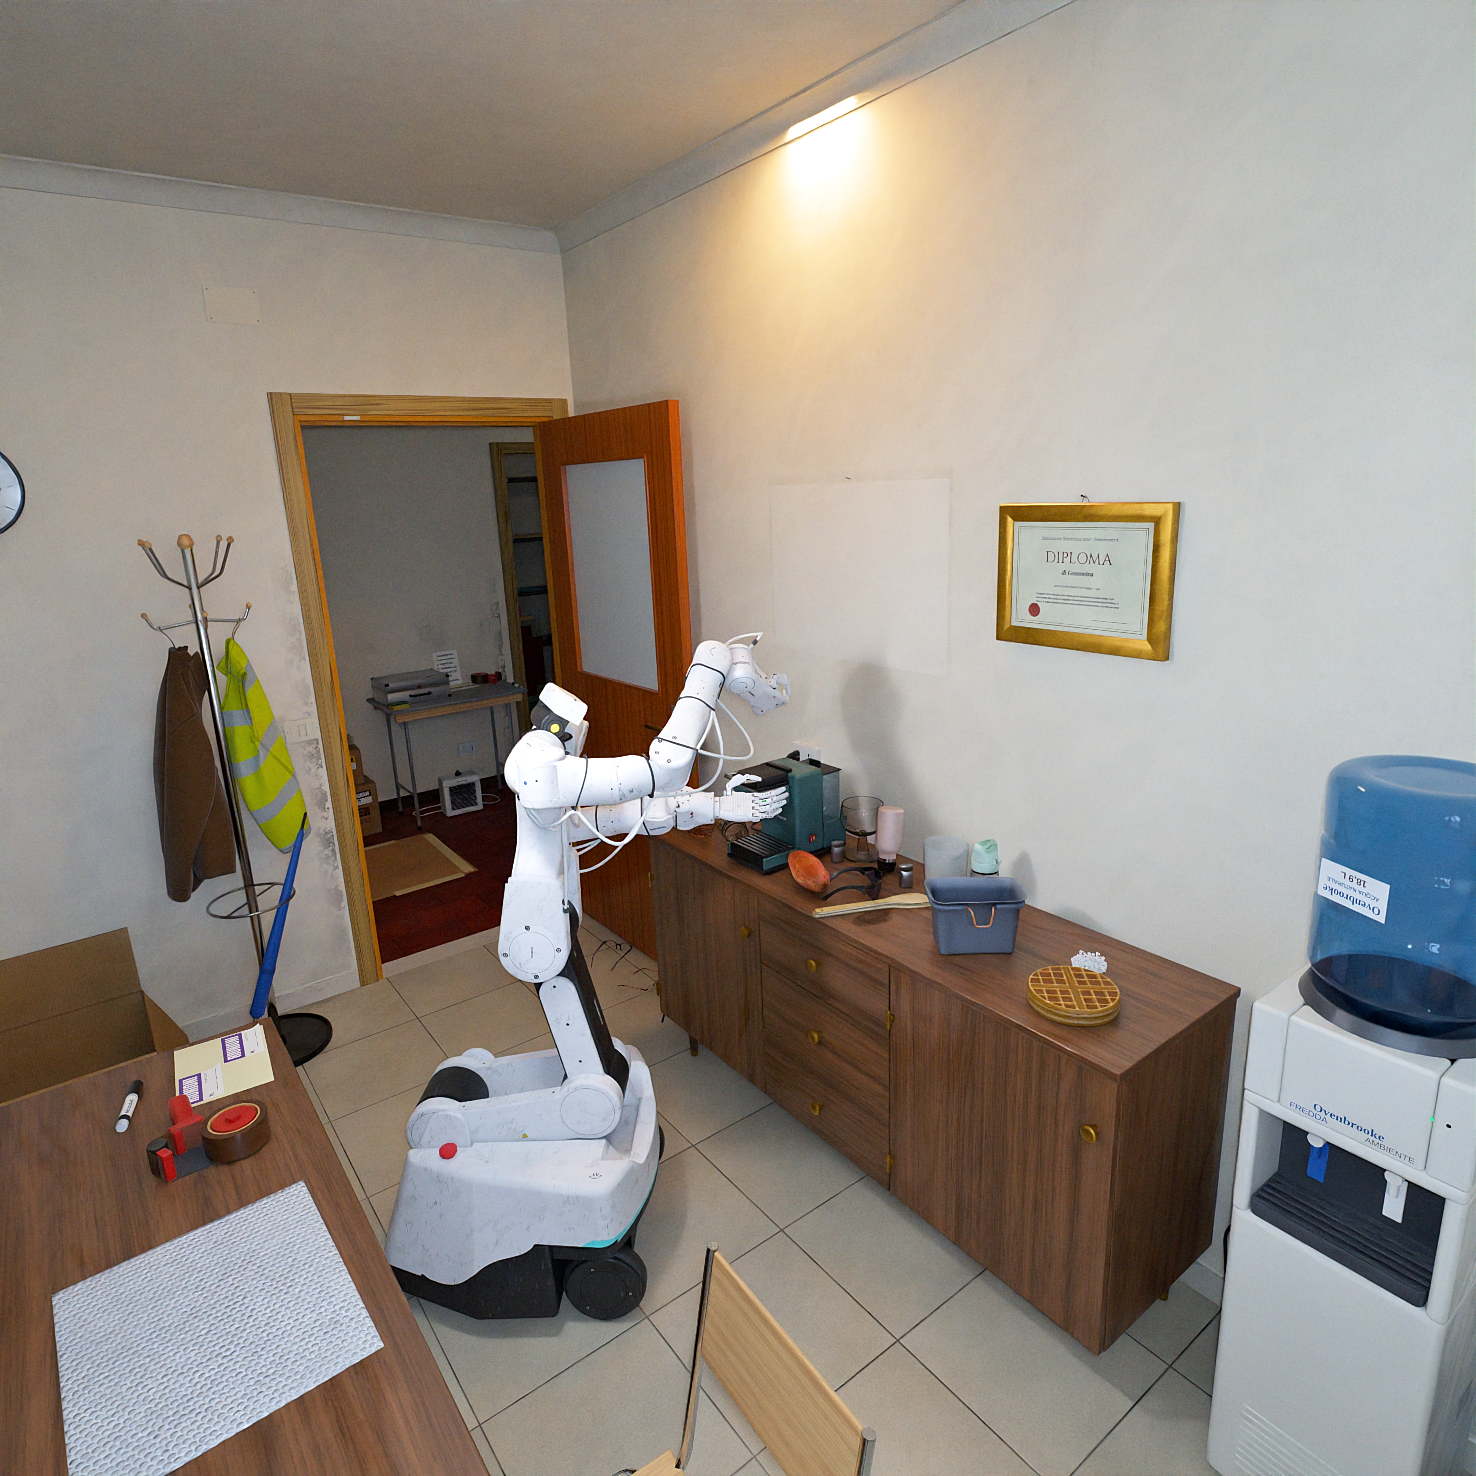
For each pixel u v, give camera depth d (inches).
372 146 101.74
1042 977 73.98
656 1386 76.55
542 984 82.55
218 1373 46.85
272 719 118.38
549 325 141.61
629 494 127.18
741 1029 104.31
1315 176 60.93
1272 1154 63.01
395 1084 117.53
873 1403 74.38
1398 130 57.02
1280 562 66.92
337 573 203.95
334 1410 44.81
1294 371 63.98
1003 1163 75.06
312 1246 54.69
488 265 134.59
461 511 218.04
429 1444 43.01
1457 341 56.57
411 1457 42.46
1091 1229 68.96
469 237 131.94
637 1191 82.85
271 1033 76.99
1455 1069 51.54
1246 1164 61.30
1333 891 55.36
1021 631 84.87
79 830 116.46
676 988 115.11
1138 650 75.91
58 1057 118.14
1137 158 69.87
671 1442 72.01
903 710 100.04
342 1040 127.62
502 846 195.52
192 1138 63.15
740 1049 105.29
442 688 207.89
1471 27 53.49
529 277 138.49
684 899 109.42
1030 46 75.05
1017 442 82.67
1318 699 66.53
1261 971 73.49
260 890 130.64
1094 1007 69.67
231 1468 42.32
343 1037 128.32
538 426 146.01
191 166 105.39
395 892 174.63
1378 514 61.52
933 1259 87.81
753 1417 47.85
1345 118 59.07
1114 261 72.69
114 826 118.66
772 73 87.86
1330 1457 60.16
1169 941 79.50
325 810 134.10
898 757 101.95
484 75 85.70
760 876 98.96
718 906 103.50
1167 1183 72.65
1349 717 65.12
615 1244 80.10
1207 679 72.74
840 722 108.65
